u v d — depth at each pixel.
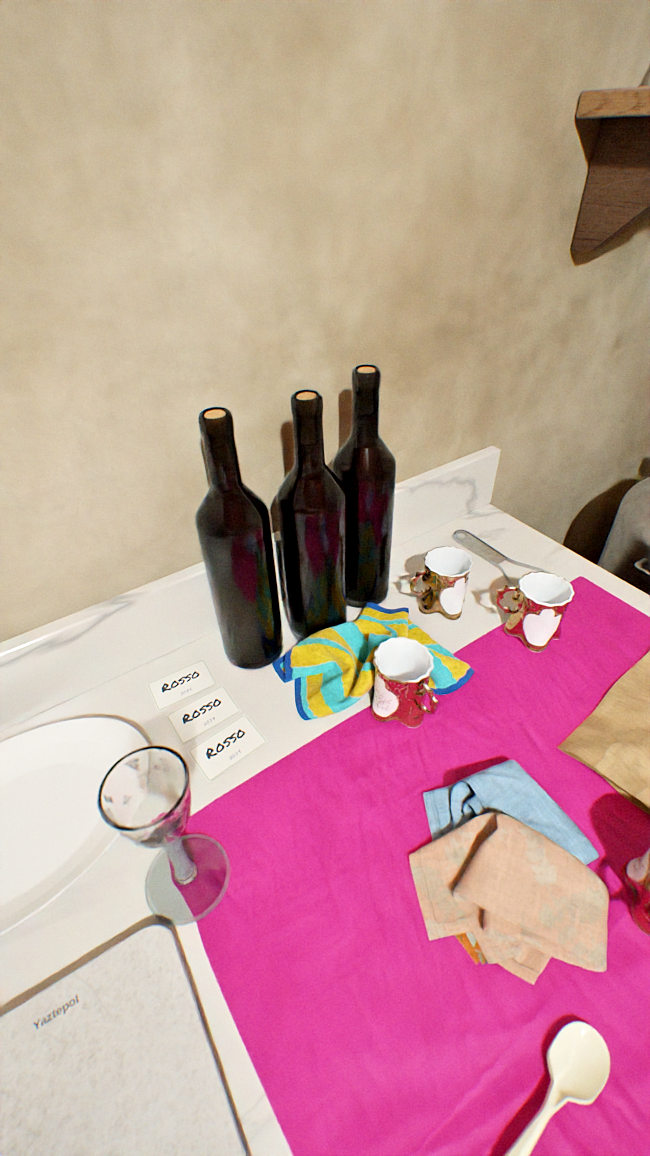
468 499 0.848
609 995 0.385
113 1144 0.322
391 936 0.416
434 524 0.830
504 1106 0.343
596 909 0.414
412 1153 0.328
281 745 0.549
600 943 0.400
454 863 0.444
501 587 0.729
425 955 0.406
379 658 0.551
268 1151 0.330
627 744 0.521
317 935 0.418
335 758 0.535
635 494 0.919
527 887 0.419
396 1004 0.384
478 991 0.388
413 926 0.421
